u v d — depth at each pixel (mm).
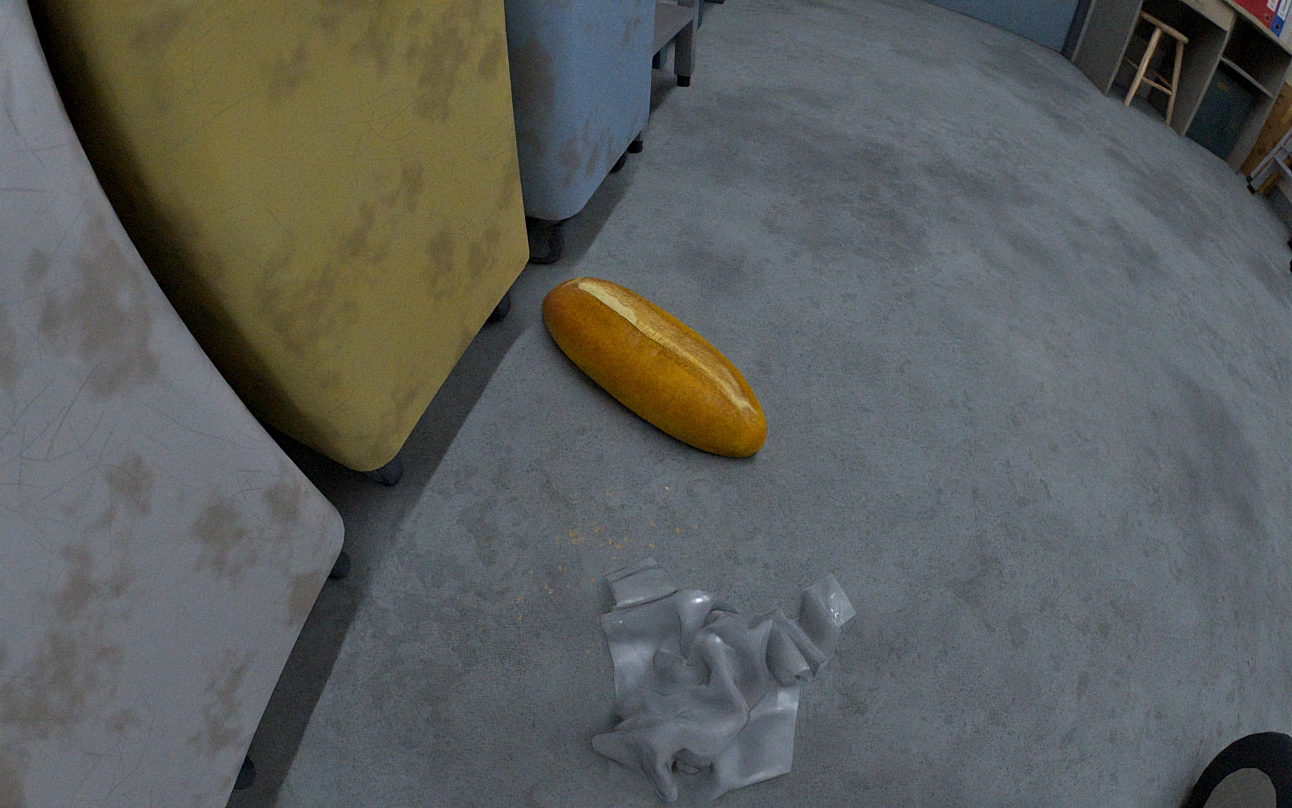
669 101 1101
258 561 298
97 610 165
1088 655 425
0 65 73
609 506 550
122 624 181
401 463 534
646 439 599
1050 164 1080
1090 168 1109
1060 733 378
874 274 774
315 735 383
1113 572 481
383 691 420
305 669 422
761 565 513
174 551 223
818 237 822
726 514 547
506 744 402
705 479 571
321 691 411
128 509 189
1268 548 458
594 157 655
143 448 198
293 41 218
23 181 103
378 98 301
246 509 283
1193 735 329
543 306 667
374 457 432
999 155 1067
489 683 436
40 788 93
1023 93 1393
